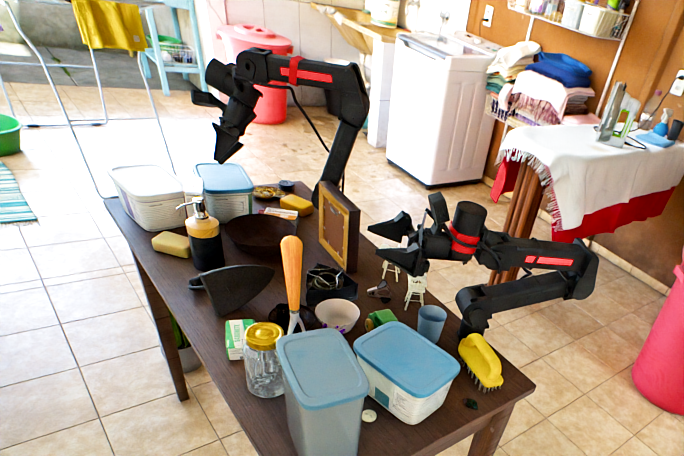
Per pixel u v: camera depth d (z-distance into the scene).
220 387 0.887
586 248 1.052
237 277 1.027
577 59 3.136
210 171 1.317
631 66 2.896
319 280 1.119
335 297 1.124
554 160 2.066
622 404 2.276
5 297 2.007
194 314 1.020
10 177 2.681
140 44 2.425
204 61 4.171
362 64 4.532
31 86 3.693
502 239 1.001
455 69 3.213
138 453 1.593
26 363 1.779
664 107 2.829
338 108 4.636
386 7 3.985
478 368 1.013
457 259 0.949
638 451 2.063
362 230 3.054
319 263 1.177
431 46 3.264
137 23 2.370
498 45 3.474
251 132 3.937
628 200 2.509
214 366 0.921
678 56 2.691
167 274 1.104
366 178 3.693
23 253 2.237
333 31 4.490
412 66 3.396
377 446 0.857
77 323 1.975
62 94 3.708
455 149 3.648
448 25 3.846
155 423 1.692
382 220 3.214
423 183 3.734
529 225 2.453
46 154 2.970
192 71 4.178
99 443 1.594
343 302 1.083
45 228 2.412
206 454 1.640
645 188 2.612
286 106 4.235
